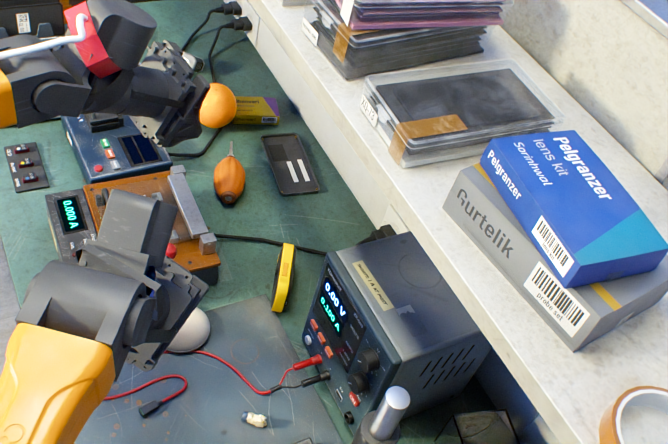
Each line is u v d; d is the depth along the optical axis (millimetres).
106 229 549
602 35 757
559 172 582
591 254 525
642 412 536
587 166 594
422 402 928
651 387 528
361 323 821
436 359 830
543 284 564
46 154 1153
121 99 770
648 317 602
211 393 924
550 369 546
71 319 481
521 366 549
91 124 1144
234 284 1050
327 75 747
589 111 795
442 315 836
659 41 699
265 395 937
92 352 462
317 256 1116
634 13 717
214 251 1006
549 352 557
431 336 812
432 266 884
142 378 920
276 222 1148
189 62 1320
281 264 1013
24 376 445
